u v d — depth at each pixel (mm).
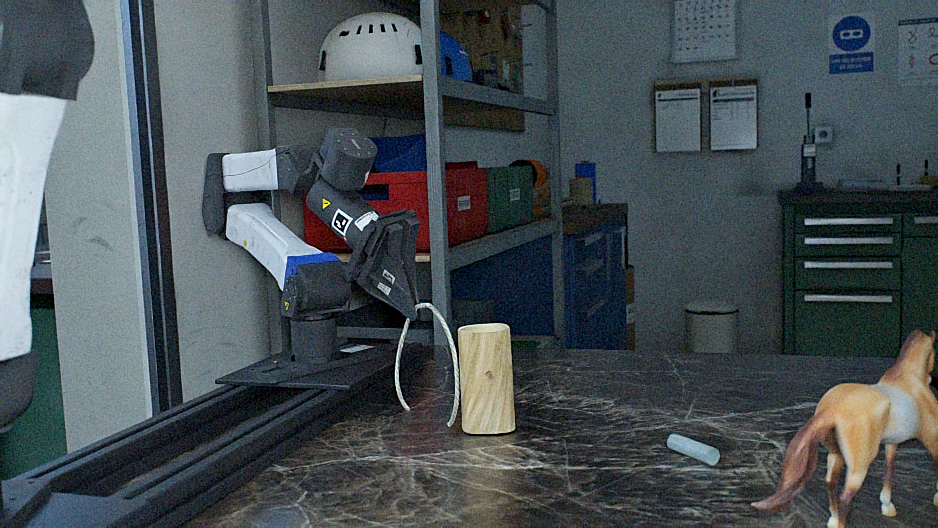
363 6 2432
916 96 4012
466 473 907
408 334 1865
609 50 4436
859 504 788
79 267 1607
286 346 1932
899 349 3643
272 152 1199
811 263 3684
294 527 787
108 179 1564
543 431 1039
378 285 1116
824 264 3668
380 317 2279
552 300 2903
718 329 4112
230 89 1826
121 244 1571
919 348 757
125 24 1516
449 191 1919
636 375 1289
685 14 4291
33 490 745
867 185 3832
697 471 887
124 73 1528
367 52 1858
